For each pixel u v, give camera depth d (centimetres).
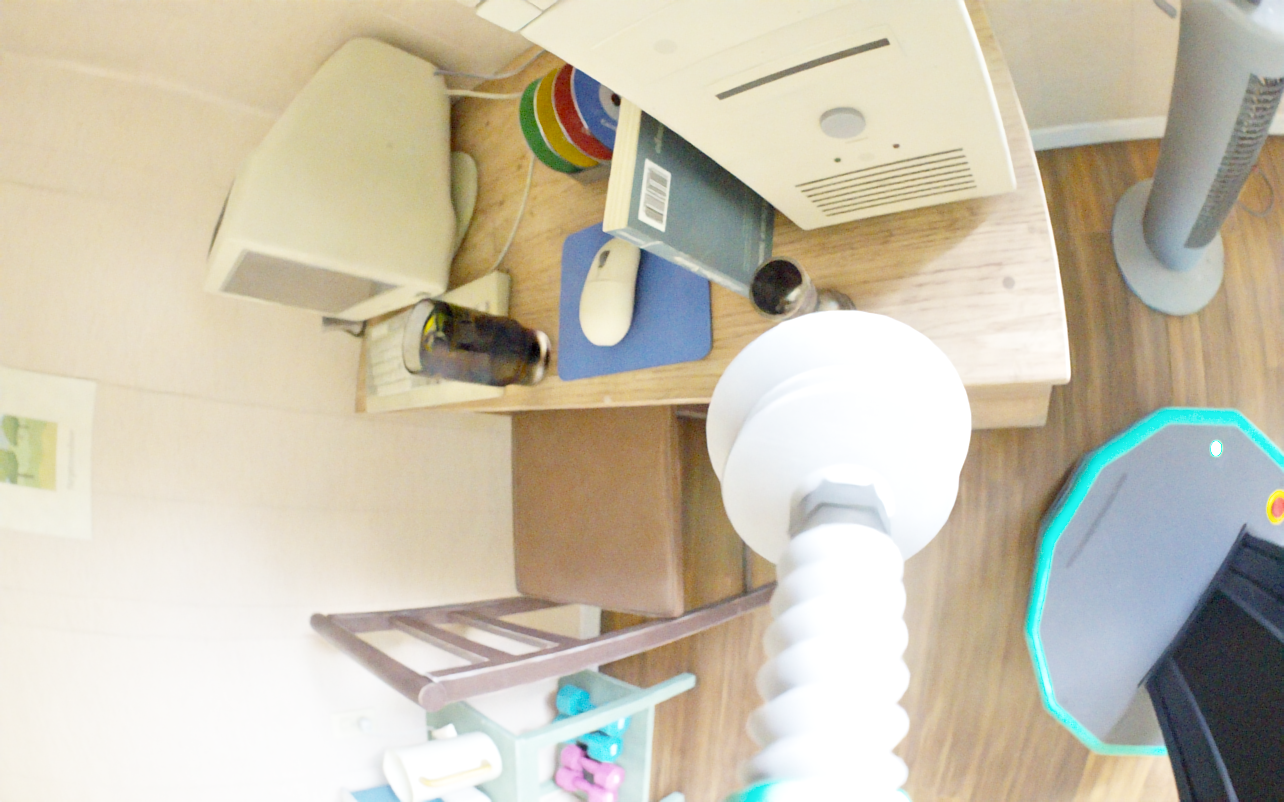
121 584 64.2
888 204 36.3
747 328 46.8
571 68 51.0
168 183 74.3
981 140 26.1
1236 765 14.8
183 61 65.8
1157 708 37.8
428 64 74.2
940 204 36.1
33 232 51.7
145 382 72.5
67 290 59.1
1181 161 39.9
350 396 105.9
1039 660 60.3
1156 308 68.8
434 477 119.9
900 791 88.7
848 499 6.6
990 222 33.3
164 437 75.1
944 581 94.3
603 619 152.8
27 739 36.2
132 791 52.3
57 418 57.3
